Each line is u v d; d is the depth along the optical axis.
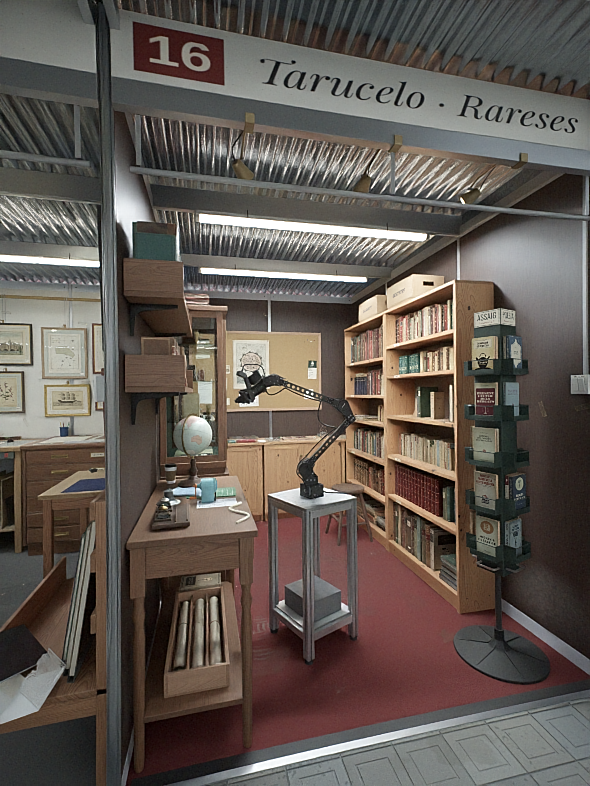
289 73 1.373
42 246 2.983
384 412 3.218
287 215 2.393
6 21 1.179
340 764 1.391
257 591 2.578
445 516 2.538
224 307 2.421
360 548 3.258
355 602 2.068
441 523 2.471
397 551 3.058
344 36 1.383
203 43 1.306
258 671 1.846
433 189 2.344
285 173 2.143
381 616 2.279
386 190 2.392
